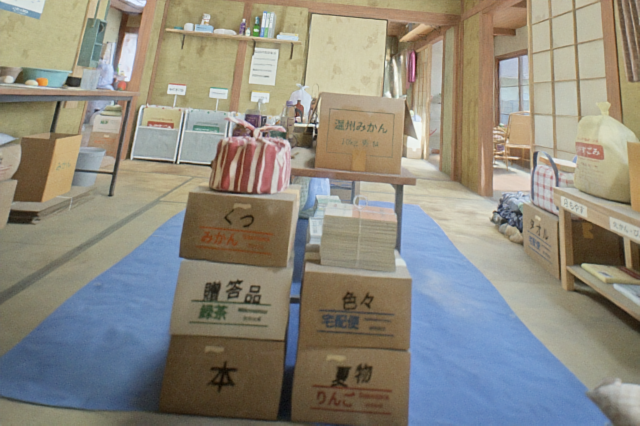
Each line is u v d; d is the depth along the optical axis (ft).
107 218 7.799
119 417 3.212
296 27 16.276
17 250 6.072
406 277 3.621
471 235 8.714
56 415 3.159
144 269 5.778
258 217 3.645
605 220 5.559
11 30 8.344
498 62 25.501
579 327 5.239
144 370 3.759
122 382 3.586
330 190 10.236
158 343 4.162
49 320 4.392
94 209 8.266
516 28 22.987
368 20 16.494
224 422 3.260
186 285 3.483
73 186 8.990
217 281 3.510
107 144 14.136
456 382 3.960
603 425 3.533
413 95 24.319
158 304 4.904
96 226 7.328
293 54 16.017
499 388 3.929
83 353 3.913
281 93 15.645
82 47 10.620
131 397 3.424
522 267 7.129
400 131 4.714
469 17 15.648
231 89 15.605
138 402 3.376
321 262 3.711
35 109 9.255
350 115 4.734
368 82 15.908
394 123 4.732
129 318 4.556
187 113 14.796
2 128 8.349
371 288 3.546
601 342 4.926
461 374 4.084
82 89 8.134
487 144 13.223
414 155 20.619
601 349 4.773
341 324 3.470
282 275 3.561
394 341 3.471
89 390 3.455
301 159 5.133
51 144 7.906
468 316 5.255
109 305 4.782
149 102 15.257
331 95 4.780
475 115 14.104
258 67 15.837
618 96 7.288
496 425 3.454
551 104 9.719
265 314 3.479
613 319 5.531
